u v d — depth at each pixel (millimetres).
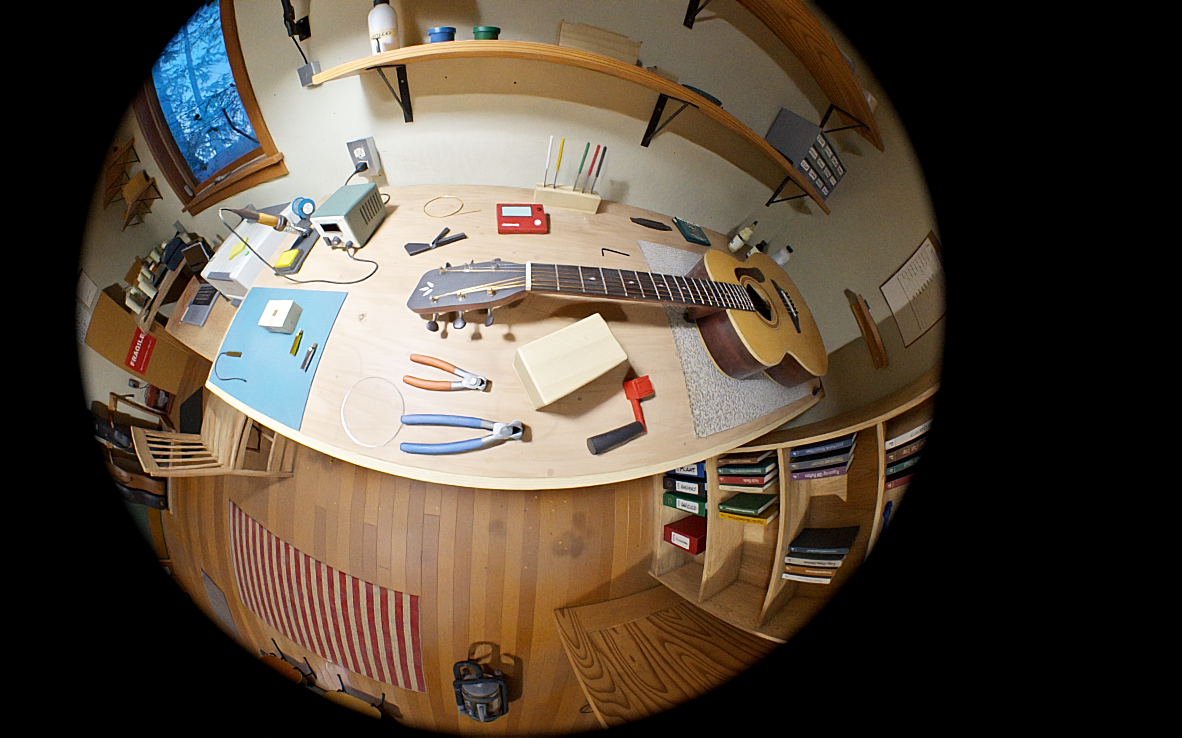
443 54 213
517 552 674
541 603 497
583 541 704
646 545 655
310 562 421
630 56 216
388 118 391
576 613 420
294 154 407
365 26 174
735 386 284
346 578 435
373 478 803
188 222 428
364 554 558
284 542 432
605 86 322
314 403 238
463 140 465
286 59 160
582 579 576
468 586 546
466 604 478
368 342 300
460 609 454
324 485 720
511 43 188
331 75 184
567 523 763
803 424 334
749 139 238
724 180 442
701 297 271
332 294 338
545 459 236
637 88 308
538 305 359
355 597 372
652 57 234
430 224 458
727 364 281
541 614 452
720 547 344
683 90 201
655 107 333
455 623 392
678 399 281
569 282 271
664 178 498
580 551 673
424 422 238
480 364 299
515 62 297
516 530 741
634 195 568
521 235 452
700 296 273
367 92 319
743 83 189
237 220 555
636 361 315
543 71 311
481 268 309
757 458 394
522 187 588
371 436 230
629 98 334
